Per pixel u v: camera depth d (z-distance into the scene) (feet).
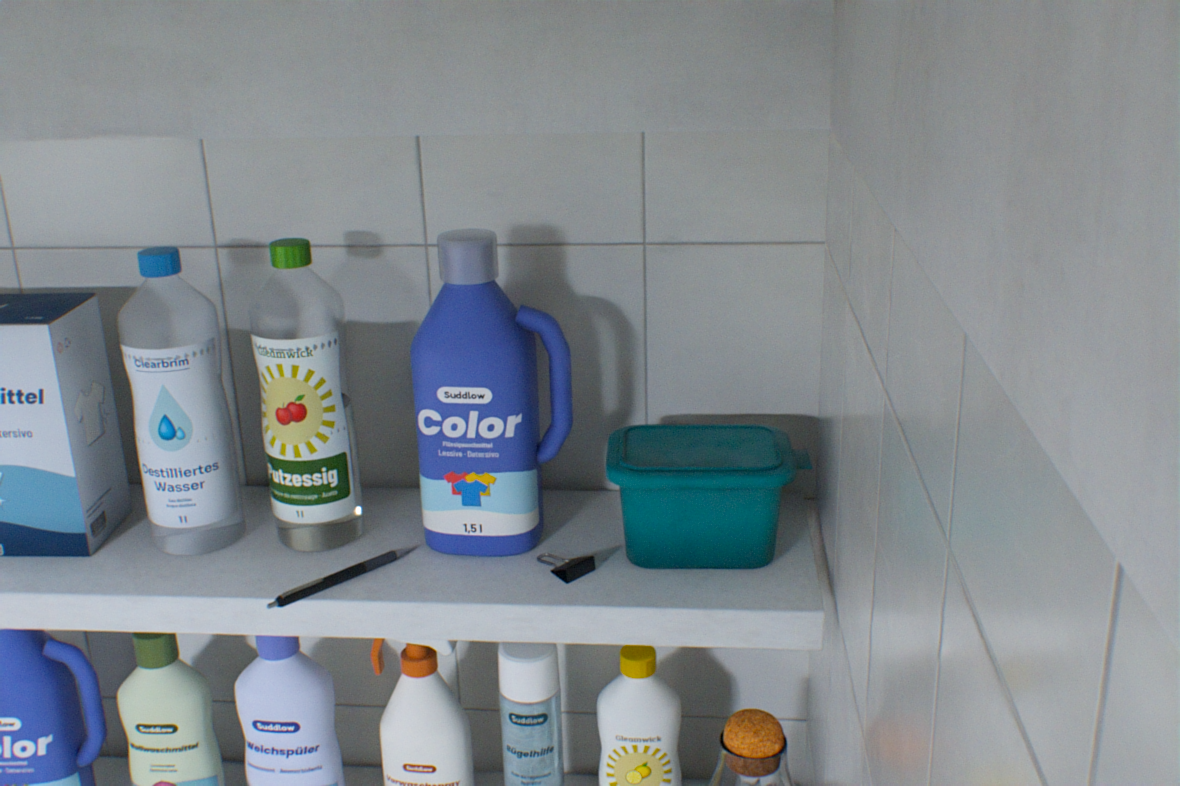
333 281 3.738
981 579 1.555
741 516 3.260
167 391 3.345
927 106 1.943
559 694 3.680
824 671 3.510
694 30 3.386
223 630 3.315
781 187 3.508
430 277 3.703
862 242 2.722
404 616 3.244
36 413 3.386
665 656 4.070
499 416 3.300
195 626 3.320
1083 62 1.148
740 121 3.457
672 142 3.495
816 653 3.754
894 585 2.252
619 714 3.646
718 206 3.545
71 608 3.340
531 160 3.553
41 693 3.769
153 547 3.574
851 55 2.939
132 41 3.549
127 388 3.930
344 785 4.209
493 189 3.593
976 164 1.594
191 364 3.341
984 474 1.541
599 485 3.882
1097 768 1.099
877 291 2.486
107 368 3.645
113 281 3.809
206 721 3.872
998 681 1.464
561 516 3.686
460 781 3.805
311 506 3.452
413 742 3.741
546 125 3.514
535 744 3.659
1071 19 1.186
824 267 3.562
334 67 3.518
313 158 3.614
